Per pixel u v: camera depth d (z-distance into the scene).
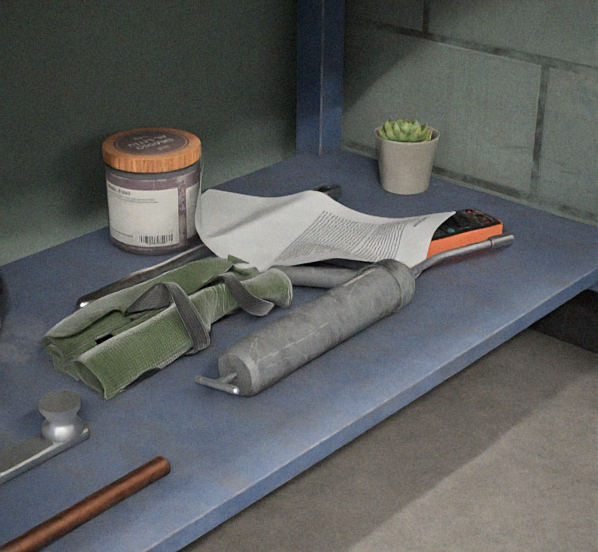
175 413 1.128
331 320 1.206
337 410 1.135
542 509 1.340
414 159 1.608
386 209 1.589
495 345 1.290
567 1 1.521
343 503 1.349
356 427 1.126
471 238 1.466
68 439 1.058
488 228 1.472
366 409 1.137
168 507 0.995
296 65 1.812
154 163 1.391
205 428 1.105
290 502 1.350
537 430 1.488
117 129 1.580
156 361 1.181
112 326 1.217
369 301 1.249
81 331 1.199
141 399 1.150
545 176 1.633
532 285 1.385
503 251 1.471
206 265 1.294
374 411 1.142
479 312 1.322
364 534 1.298
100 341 1.197
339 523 1.315
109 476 1.034
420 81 1.726
